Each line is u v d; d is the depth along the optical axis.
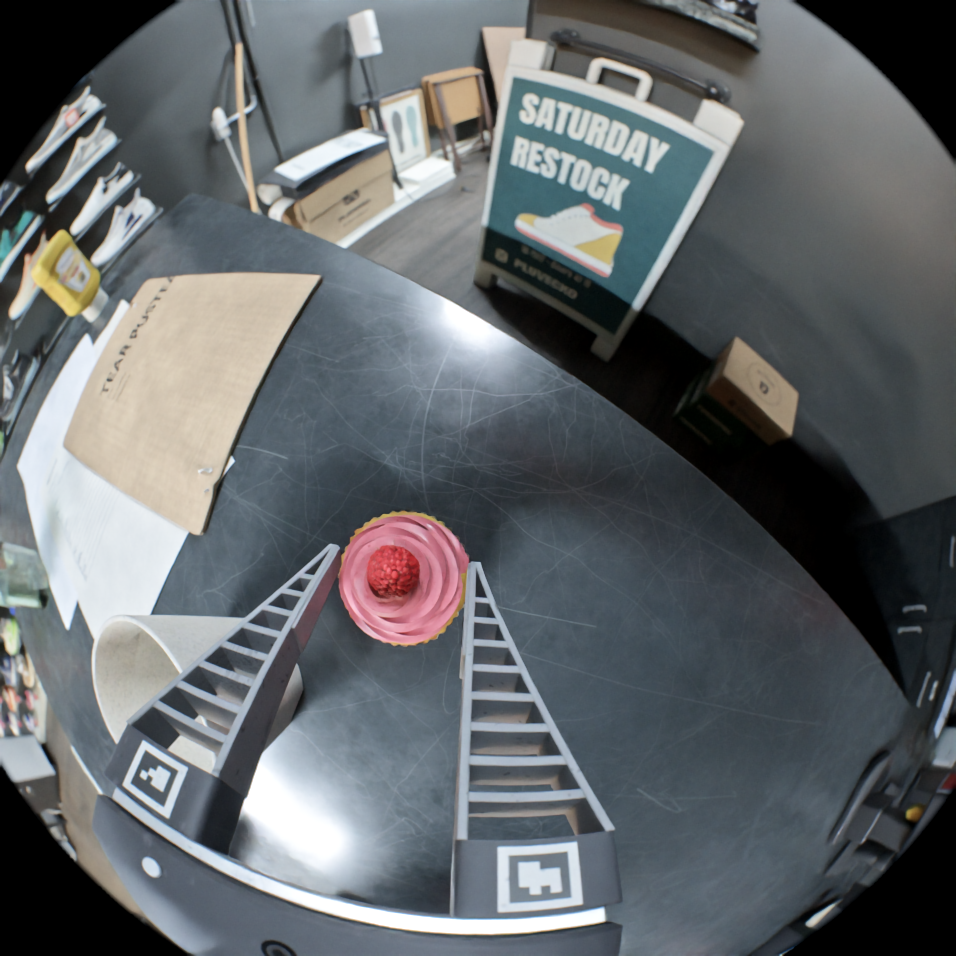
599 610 0.195
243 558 0.193
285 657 0.100
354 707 0.174
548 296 1.350
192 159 0.718
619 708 0.179
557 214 1.027
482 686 0.107
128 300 0.255
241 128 0.729
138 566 0.182
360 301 0.246
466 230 1.654
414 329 0.240
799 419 1.131
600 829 0.056
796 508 1.317
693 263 0.992
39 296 0.438
